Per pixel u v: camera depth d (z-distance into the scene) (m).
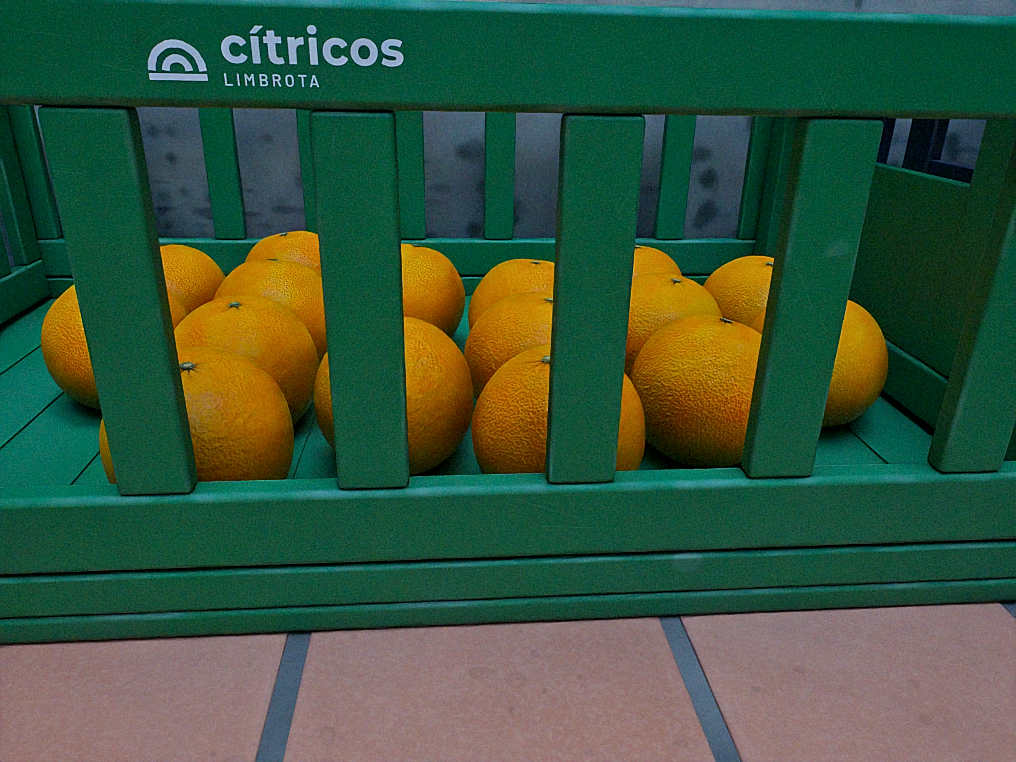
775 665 0.265
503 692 0.252
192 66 0.198
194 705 0.244
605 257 0.229
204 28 0.195
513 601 0.278
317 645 0.270
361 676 0.257
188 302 0.460
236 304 0.368
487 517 0.261
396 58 0.201
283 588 0.266
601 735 0.236
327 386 0.330
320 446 0.383
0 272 0.532
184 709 0.243
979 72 0.216
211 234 0.645
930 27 0.210
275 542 0.258
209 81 0.200
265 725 0.239
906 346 0.429
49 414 0.411
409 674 0.258
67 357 0.382
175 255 0.465
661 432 0.350
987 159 0.362
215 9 0.193
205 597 0.265
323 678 0.256
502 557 0.272
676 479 0.265
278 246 0.499
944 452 0.270
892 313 0.442
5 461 0.363
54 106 0.201
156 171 0.621
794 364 0.249
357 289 0.227
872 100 0.216
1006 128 0.350
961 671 0.264
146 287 0.221
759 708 0.247
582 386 0.246
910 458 0.383
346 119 0.207
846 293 0.241
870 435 0.406
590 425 0.252
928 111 0.219
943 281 0.397
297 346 0.371
